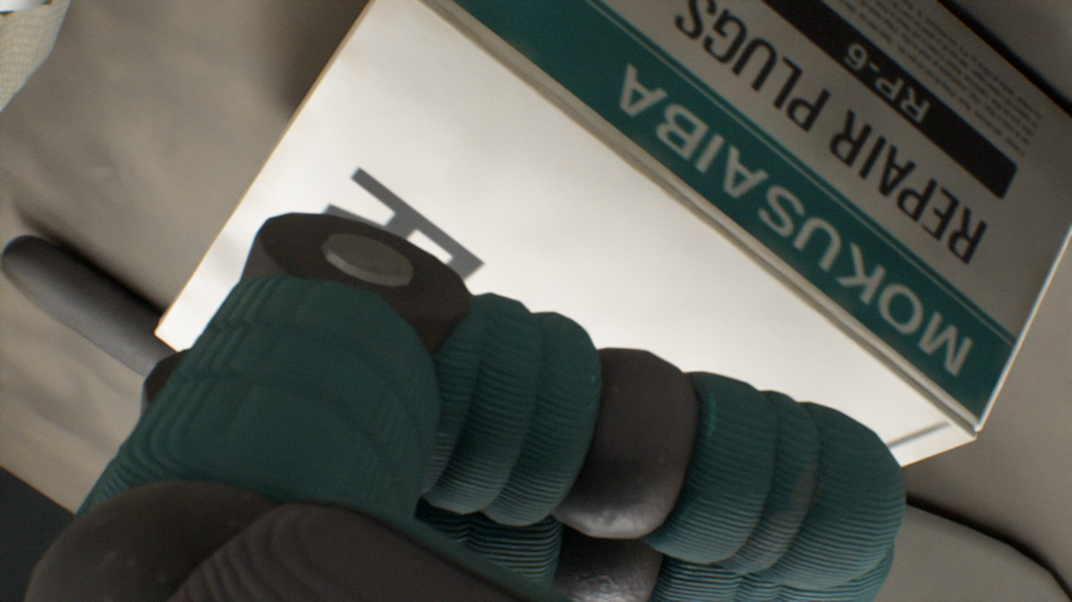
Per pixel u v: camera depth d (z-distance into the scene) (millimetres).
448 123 163
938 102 168
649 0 158
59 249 363
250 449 76
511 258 177
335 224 106
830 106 163
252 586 64
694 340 171
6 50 254
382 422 86
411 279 103
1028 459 234
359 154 177
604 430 104
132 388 421
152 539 68
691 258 159
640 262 165
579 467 104
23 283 359
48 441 508
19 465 555
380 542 67
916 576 249
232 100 273
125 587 67
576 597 120
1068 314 204
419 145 169
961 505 254
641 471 104
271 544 66
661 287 166
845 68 165
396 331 95
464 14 150
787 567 109
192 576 65
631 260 165
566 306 180
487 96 156
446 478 102
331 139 177
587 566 118
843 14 167
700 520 106
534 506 104
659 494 105
